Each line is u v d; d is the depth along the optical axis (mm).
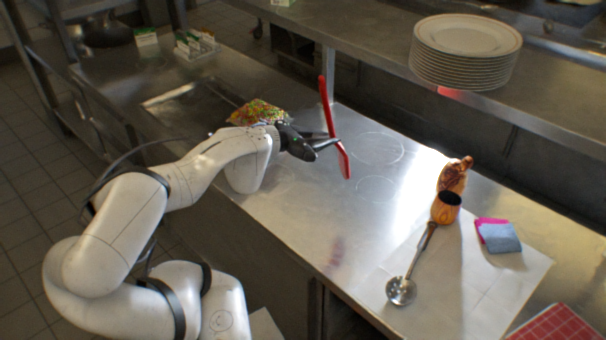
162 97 1758
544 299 1059
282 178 1397
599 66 2036
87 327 661
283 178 1397
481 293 1071
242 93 1775
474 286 1086
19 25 2548
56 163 2862
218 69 1966
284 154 1492
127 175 646
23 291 2116
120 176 648
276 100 1763
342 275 1111
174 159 1523
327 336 1402
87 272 579
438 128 2902
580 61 2083
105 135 2073
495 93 1068
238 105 1728
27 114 3308
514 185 2702
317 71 3478
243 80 1888
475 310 1035
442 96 2738
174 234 2153
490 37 1099
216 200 1491
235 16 4823
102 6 2012
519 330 985
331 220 1257
